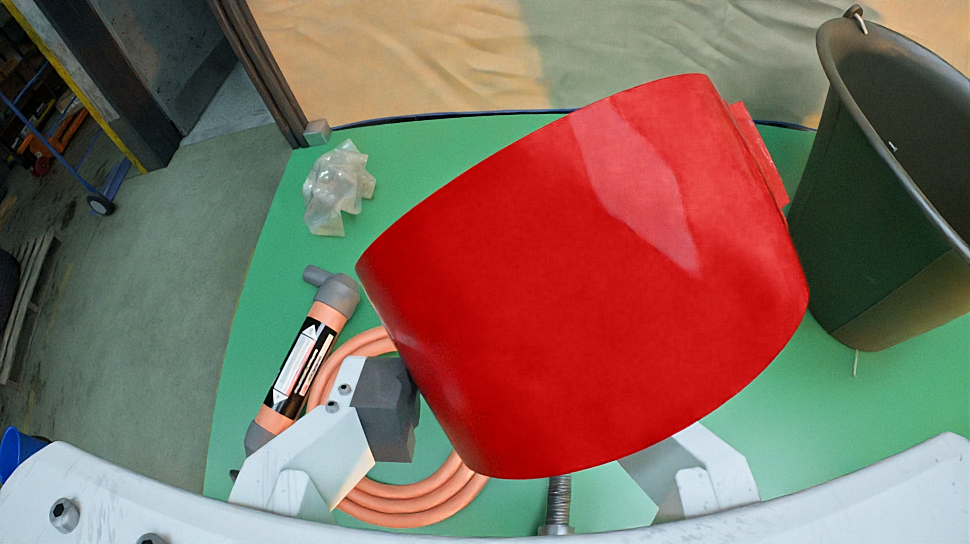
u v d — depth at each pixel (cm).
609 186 5.6
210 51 193.5
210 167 172.8
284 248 49.9
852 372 33.7
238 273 140.4
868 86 30.4
